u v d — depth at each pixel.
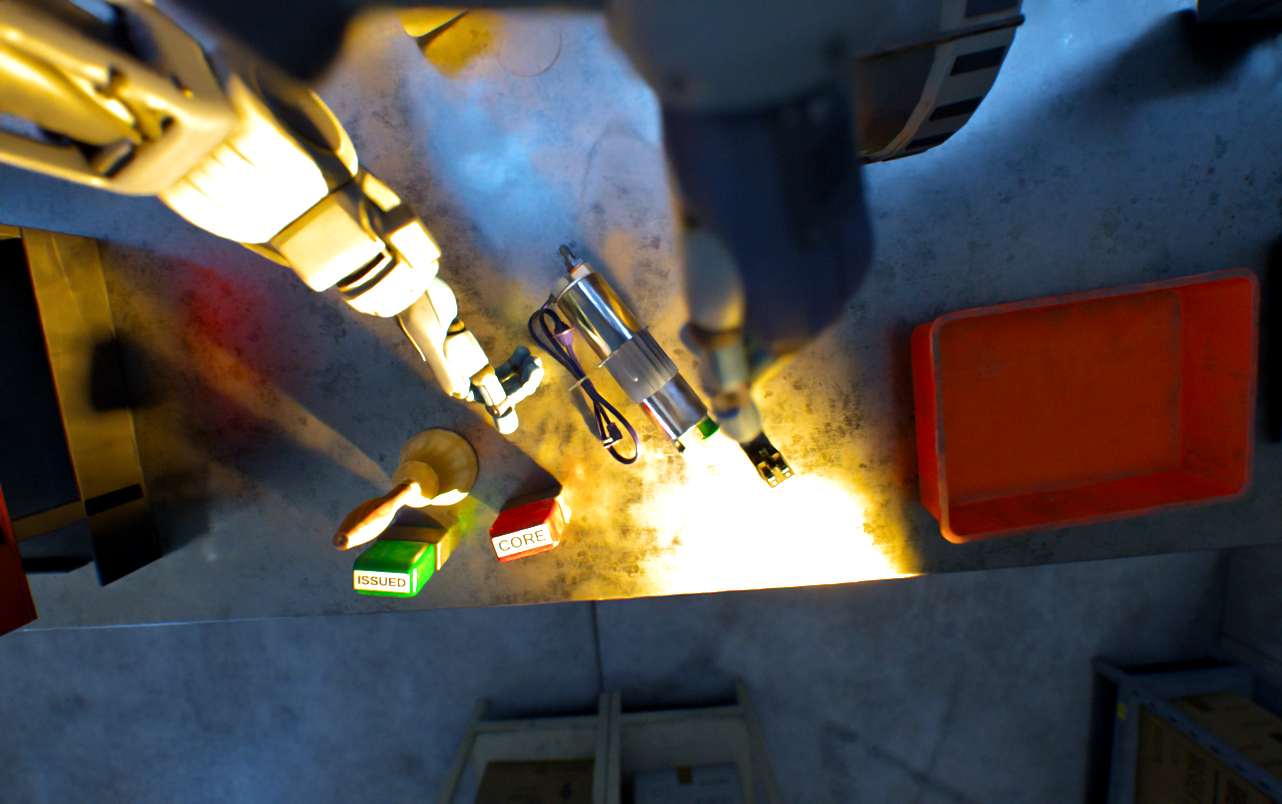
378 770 1.575
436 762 1.569
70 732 1.566
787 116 0.093
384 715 1.546
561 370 0.434
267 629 1.507
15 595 0.345
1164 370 0.428
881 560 0.457
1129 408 0.433
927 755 1.556
